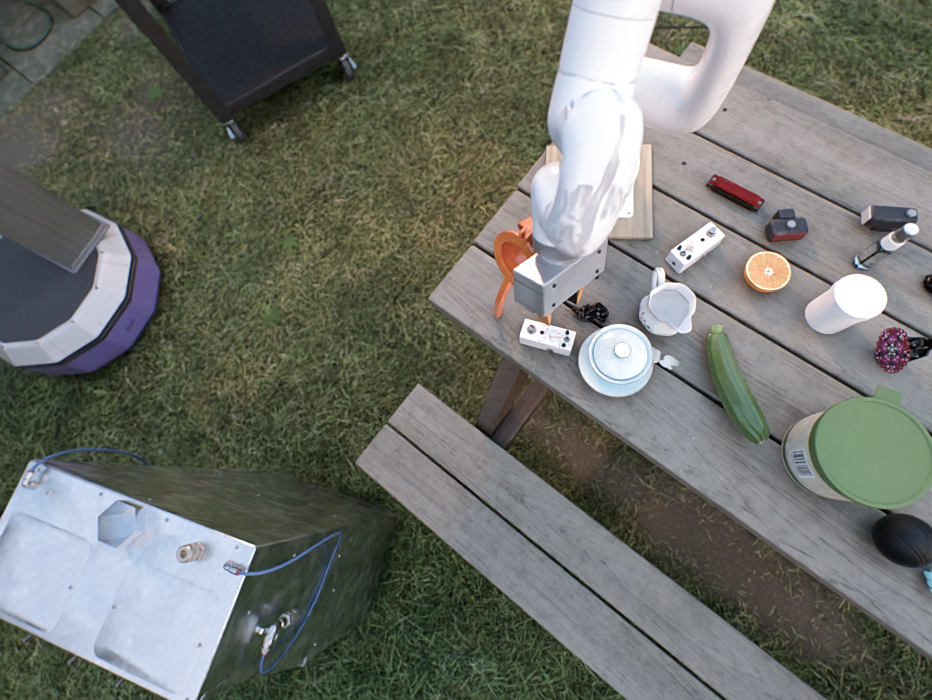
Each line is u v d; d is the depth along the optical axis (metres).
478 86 1.904
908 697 1.243
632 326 0.765
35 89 2.232
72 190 2.037
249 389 1.698
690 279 0.846
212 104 1.761
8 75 2.272
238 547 0.728
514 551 1.043
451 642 1.408
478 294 0.889
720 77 0.534
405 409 1.157
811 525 0.723
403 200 1.827
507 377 0.968
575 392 0.819
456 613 1.427
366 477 1.564
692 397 0.793
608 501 1.456
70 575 0.749
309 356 1.705
